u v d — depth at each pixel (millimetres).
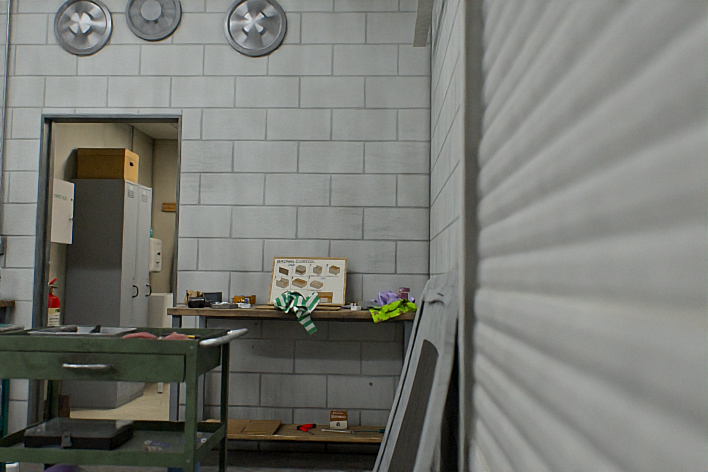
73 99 4193
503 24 1264
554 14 870
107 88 4190
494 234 1284
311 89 4121
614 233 618
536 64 945
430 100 4082
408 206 4046
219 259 4082
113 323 5213
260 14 4115
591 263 670
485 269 1397
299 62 4136
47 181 4242
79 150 5361
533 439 883
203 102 4150
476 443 1466
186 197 4117
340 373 4002
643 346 508
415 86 4090
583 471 658
